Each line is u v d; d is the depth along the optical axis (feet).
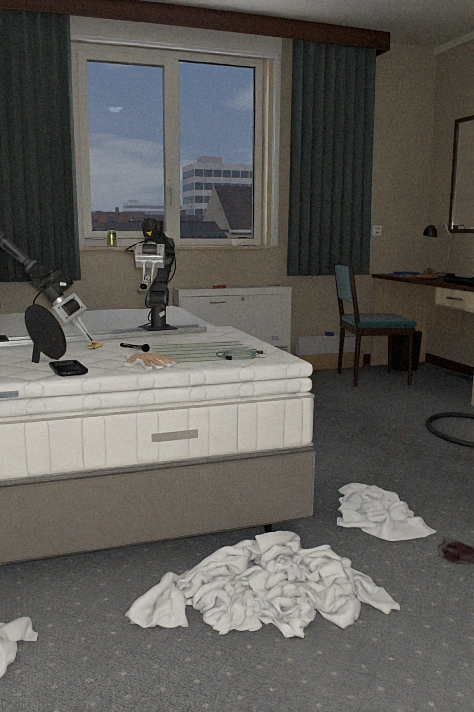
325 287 15.974
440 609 5.802
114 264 14.121
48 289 7.289
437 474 9.100
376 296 16.182
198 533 6.621
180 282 14.705
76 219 13.233
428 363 16.848
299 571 5.887
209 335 8.455
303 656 5.154
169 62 13.959
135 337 8.266
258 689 4.768
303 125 14.600
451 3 12.536
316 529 7.407
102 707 4.562
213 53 14.209
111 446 6.126
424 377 15.216
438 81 15.765
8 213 12.779
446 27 14.053
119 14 12.488
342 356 15.477
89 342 7.880
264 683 4.834
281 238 15.324
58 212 13.061
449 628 5.514
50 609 5.774
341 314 15.201
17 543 5.993
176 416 6.289
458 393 13.710
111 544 6.316
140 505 6.338
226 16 13.189
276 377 6.611
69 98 12.635
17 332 9.875
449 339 16.040
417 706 4.580
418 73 15.680
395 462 9.580
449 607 5.832
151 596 5.642
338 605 5.669
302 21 13.748
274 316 14.859
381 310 16.312
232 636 5.414
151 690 4.748
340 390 13.933
